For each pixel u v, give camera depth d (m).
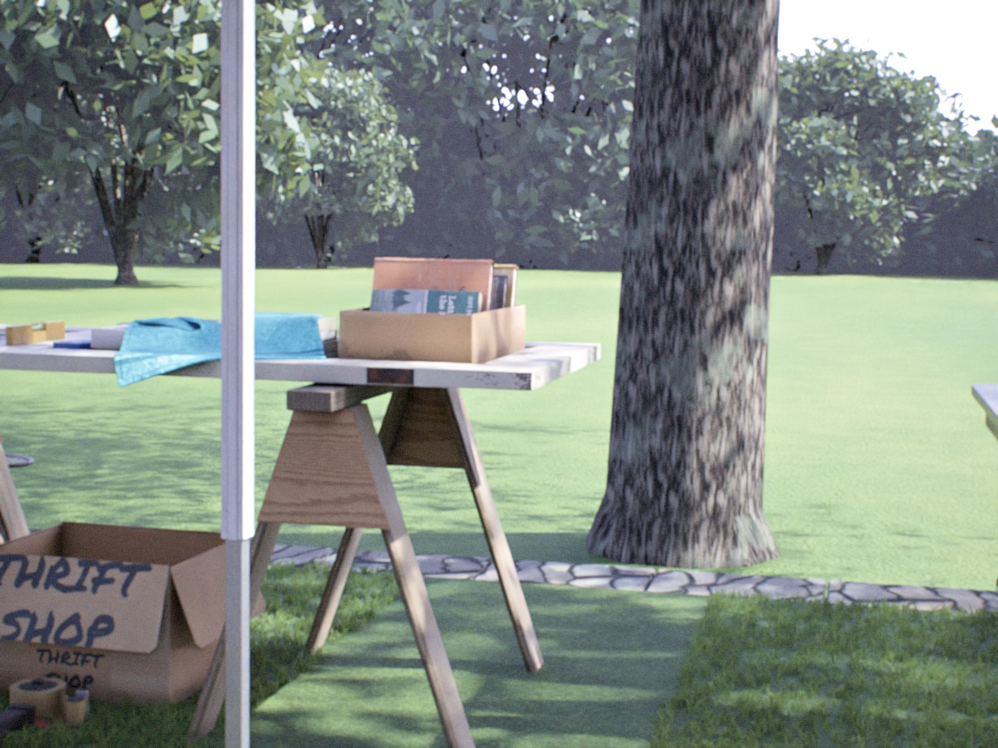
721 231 6.991
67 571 3.170
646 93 7.081
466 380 2.748
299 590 4.174
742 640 3.755
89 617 3.131
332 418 2.810
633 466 7.215
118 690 3.172
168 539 3.511
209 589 3.246
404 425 3.566
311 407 2.738
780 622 3.913
